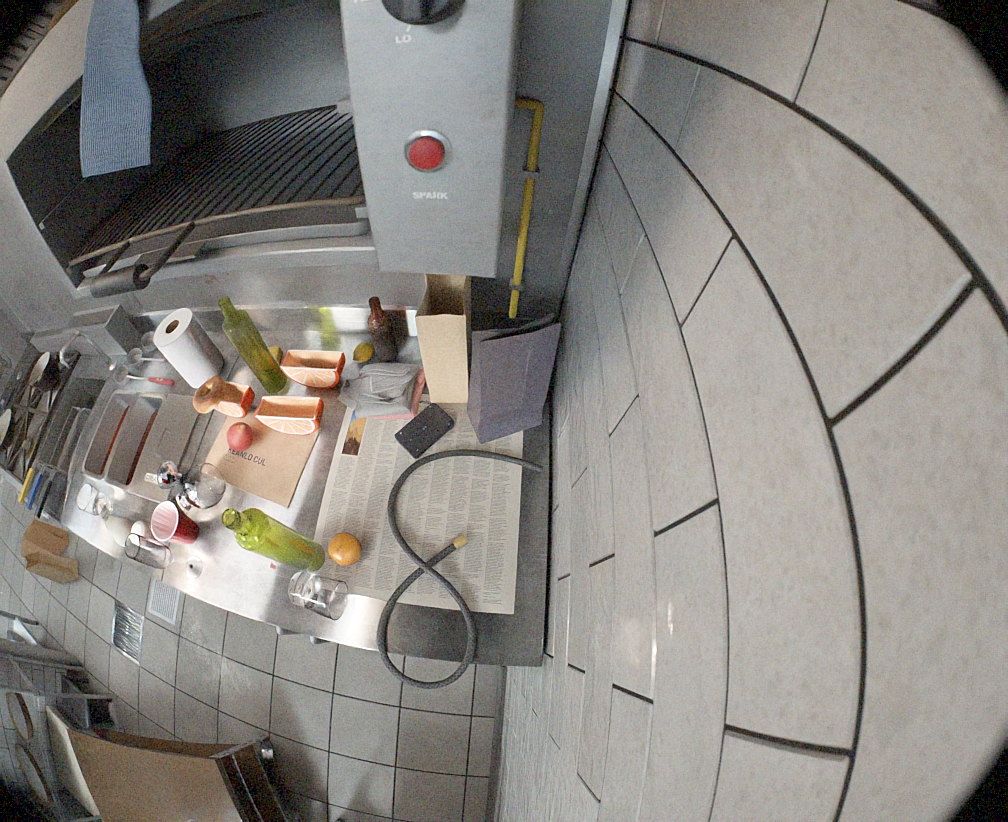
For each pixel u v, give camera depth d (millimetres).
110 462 737
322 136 439
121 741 688
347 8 108
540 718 588
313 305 916
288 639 1316
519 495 795
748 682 138
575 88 438
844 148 87
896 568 73
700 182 239
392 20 119
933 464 64
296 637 1326
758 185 163
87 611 1113
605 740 292
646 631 278
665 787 164
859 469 103
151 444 779
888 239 78
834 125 87
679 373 286
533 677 737
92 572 1243
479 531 753
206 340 839
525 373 696
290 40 313
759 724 115
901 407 82
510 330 614
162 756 604
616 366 456
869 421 99
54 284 700
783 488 153
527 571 716
